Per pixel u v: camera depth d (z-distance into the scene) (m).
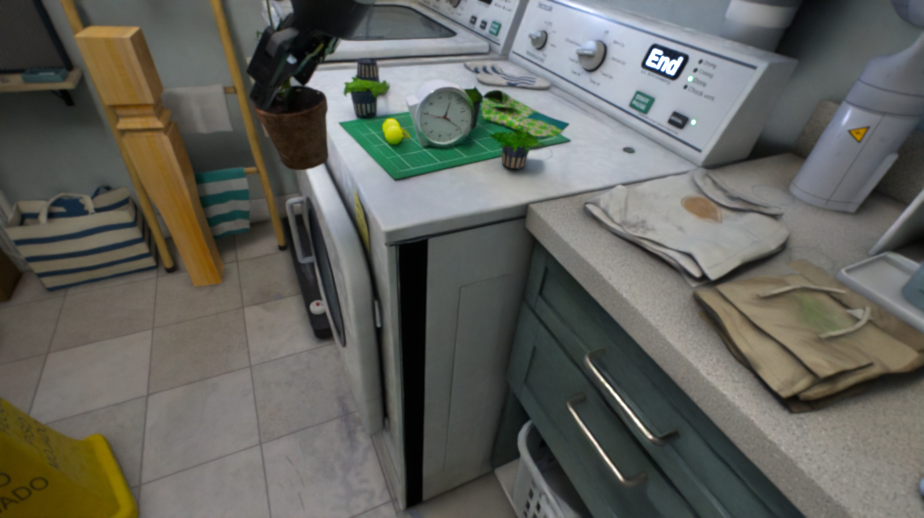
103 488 1.082
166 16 1.521
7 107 1.495
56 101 1.538
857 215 0.666
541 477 0.854
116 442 1.249
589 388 0.625
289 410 1.362
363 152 0.716
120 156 1.720
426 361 0.767
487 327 0.779
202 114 1.596
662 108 0.816
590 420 0.641
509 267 0.705
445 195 0.628
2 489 0.883
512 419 0.999
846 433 0.371
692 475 0.484
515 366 0.835
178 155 1.435
